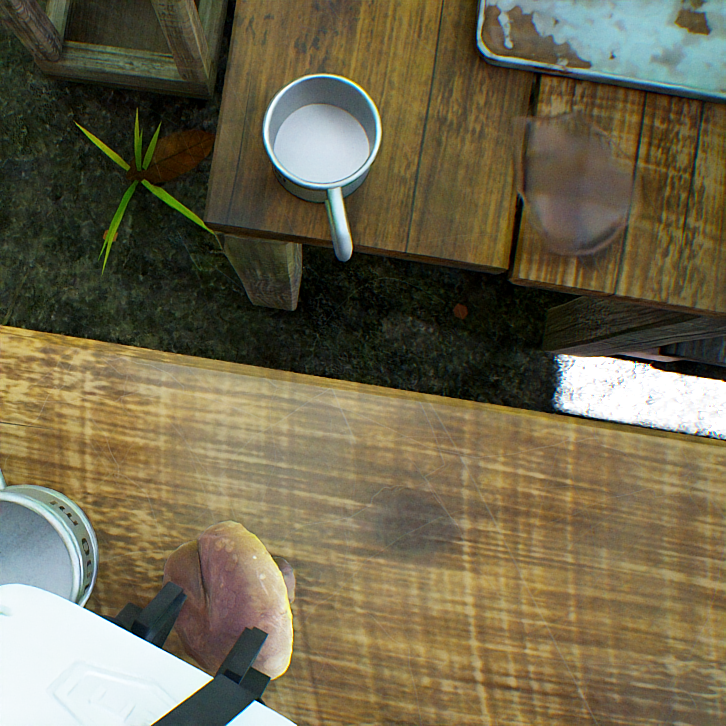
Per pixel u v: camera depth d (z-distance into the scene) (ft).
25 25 3.784
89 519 1.748
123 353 1.745
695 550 1.654
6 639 1.196
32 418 1.757
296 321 4.380
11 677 1.142
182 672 1.258
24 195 4.486
